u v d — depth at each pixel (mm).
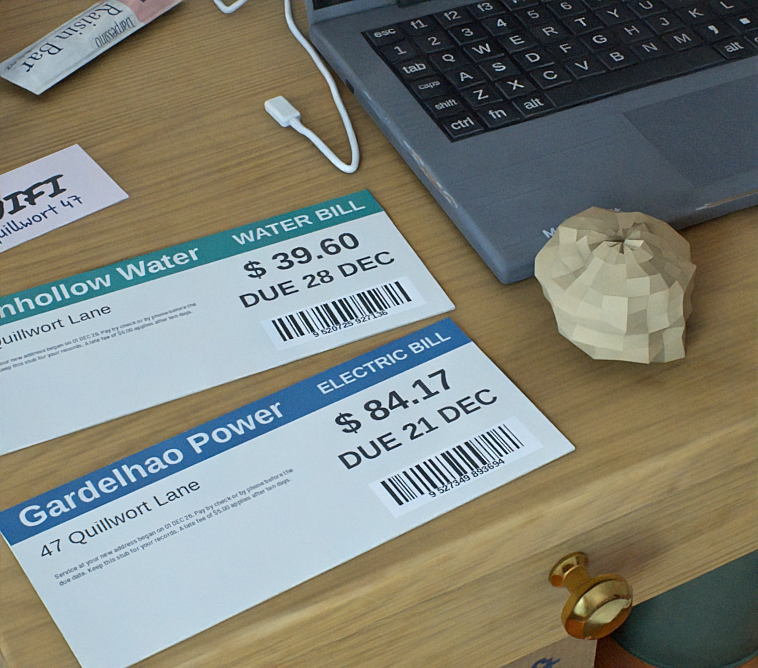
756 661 1538
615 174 806
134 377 725
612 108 845
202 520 667
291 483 681
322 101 874
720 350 738
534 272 767
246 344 740
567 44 883
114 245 791
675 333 719
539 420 706
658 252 713
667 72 865
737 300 762
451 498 675
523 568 729
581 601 718
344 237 792
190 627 629
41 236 796
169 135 853
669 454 695
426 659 737
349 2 904
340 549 656
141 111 868
